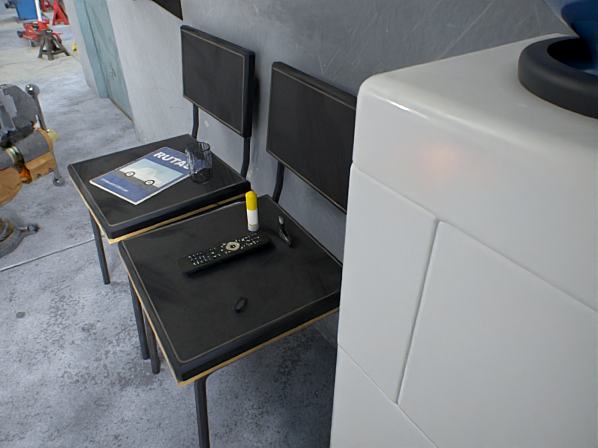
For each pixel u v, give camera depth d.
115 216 1.074
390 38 0.749
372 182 0.393
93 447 1.087
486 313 0.332
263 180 1.354
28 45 4.442
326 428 1.127
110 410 1.168
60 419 1.147
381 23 0.754
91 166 1.288
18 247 1.741
